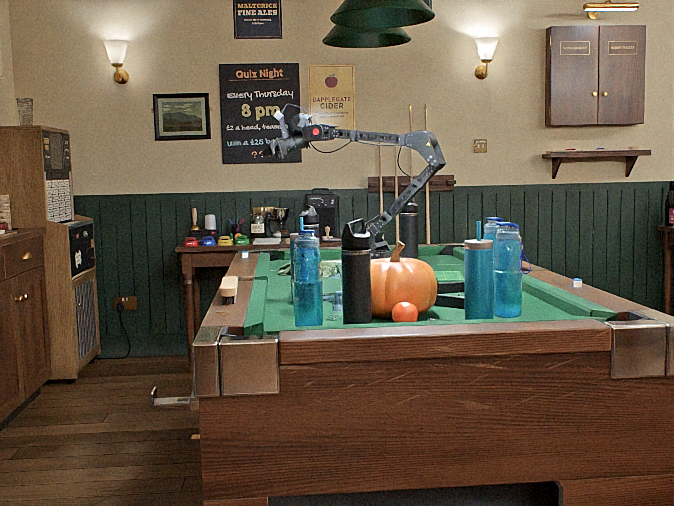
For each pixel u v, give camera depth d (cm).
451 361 165.0
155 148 474.9
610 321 171.0
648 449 171.0
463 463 167.7
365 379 163.8
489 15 482.9
